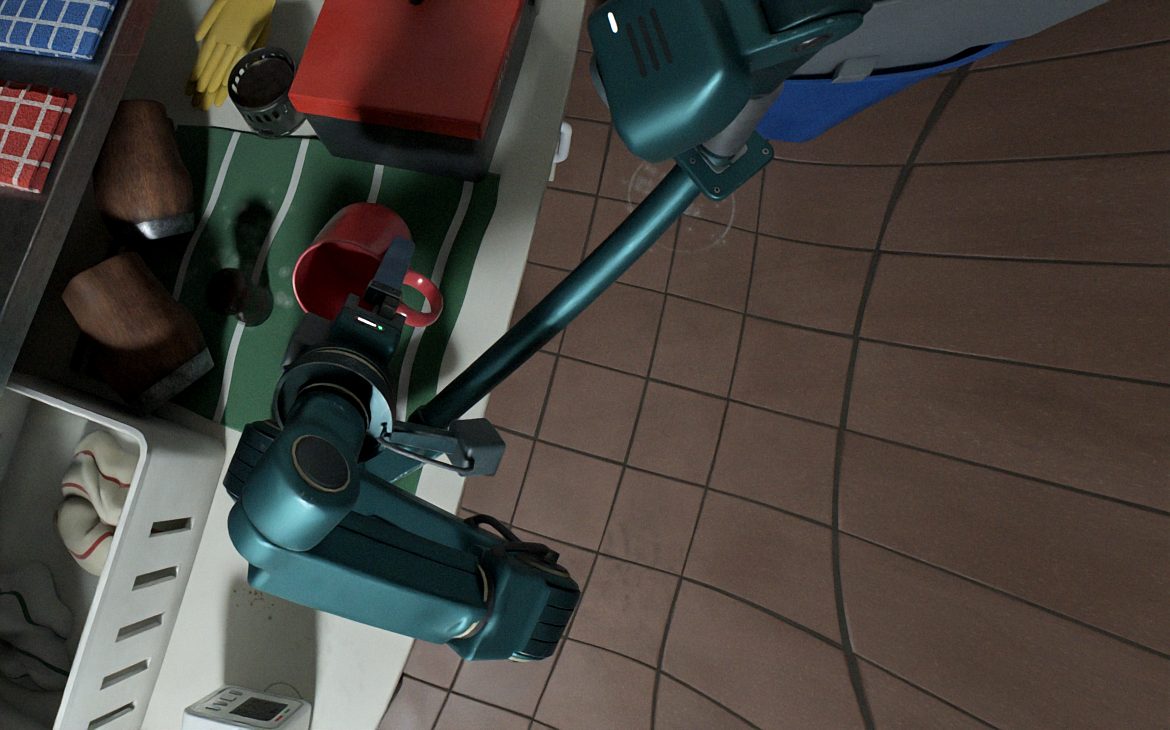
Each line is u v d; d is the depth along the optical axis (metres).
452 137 0.662
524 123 0.763
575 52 0.762
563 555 1.359
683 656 1.198
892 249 1.267
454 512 0.675
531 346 0.484
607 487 1.364
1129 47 1.302
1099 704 1.110
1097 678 1.113
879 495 1.176
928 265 1.248
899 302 1.240
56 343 0.937
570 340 1.484
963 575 1.143
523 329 0.485
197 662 0.730
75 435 0.872
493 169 0.762
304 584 0.325
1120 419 1.163
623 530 1.321
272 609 0.717
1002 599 1.134
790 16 0.256
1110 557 1.132
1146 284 1.200
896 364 1.216
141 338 0.719
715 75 0.256
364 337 0.373
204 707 0.623
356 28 0.698
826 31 0.253
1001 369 1.192
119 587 0.618
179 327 0.740
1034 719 1.113
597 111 1.604
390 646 0.659
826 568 1.170
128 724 0.695
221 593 0.744
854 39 1.114
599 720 1.220
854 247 1.285
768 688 1.158
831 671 1.146
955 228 1.257
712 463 1.280
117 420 0.644
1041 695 1.116
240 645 0.718
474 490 1.473
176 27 1.022
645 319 1.429
